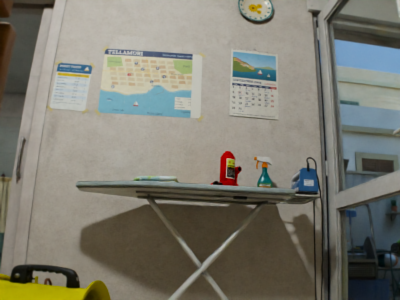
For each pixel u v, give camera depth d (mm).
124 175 2194
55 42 2350
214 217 2186
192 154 2267
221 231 2170
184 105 2338
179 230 2148
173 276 2080
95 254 2066
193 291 2070
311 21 2599
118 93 2316
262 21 2555
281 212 2233
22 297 1273
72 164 2179
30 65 4444
